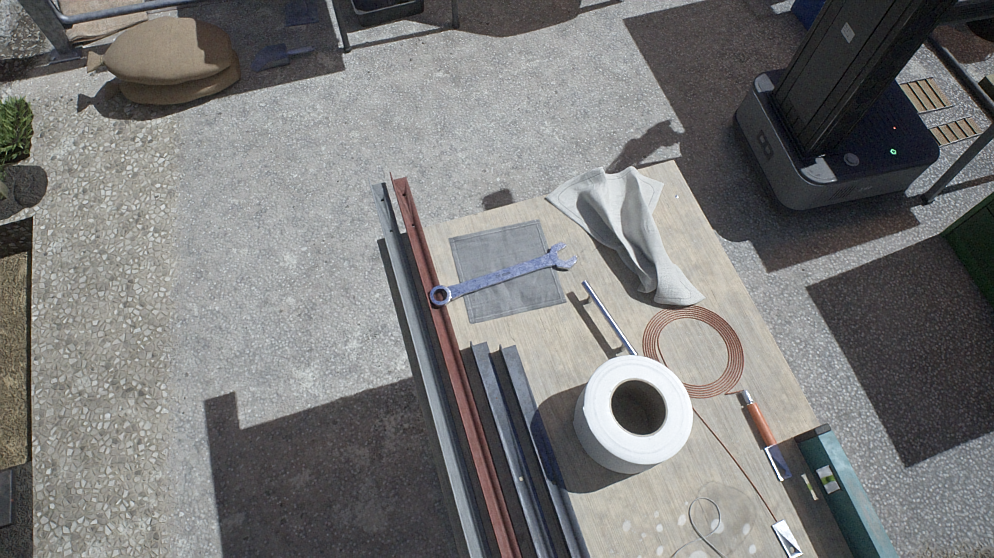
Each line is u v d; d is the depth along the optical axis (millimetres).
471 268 1073
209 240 2004
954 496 1647
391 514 1632
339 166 2140
